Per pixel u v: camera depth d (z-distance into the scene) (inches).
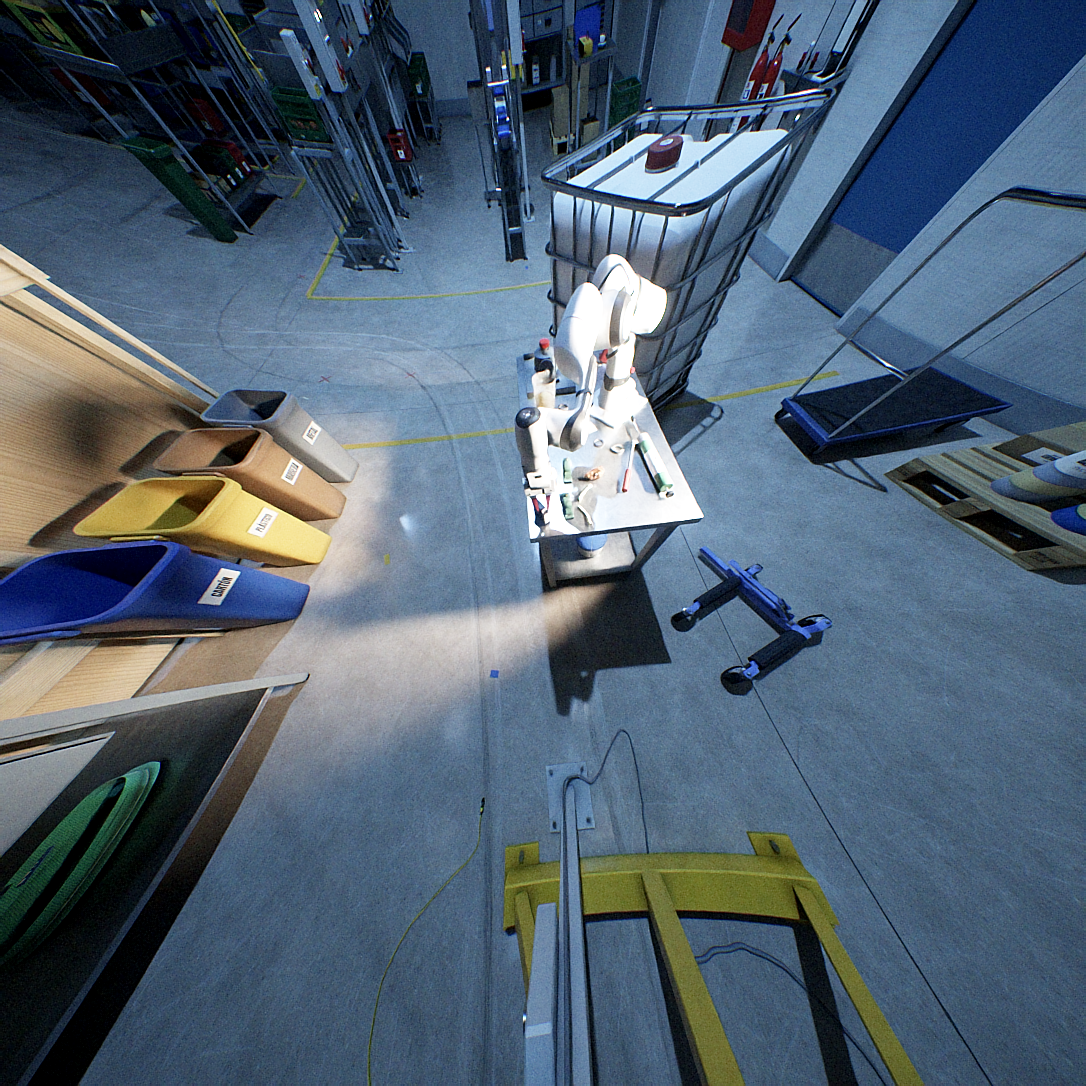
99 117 250.12
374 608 67.22
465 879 44.71
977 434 79.20
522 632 61.45
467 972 41.69
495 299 152.39
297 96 141.82
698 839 44.82
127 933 47.93
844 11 118.59
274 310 151.62
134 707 41.59
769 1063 38.75
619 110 158.31
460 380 117.24
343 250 188.79
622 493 38.04
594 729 51.57
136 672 62.16
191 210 180.35
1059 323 75.01
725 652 56.64
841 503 72.44
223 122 297.16
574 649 58.80
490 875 44.60
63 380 62.07
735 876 41.01
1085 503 59.98
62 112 244.06
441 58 306.63
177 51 192.09
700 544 69.44
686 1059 38.79
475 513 80.15
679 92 205.43
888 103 103.34
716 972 40.58
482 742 51.93
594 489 38.80
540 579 67.76
